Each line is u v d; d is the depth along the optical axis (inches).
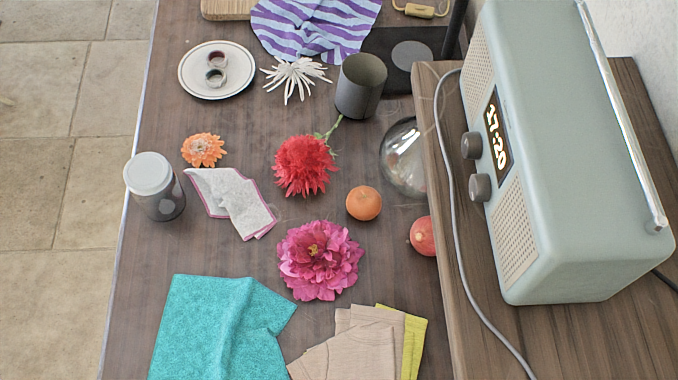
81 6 100.11
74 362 69.87
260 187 39.80
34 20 98.15
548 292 17.71
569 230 15.34
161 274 36.43
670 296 19.82
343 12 47.53
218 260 37.01
